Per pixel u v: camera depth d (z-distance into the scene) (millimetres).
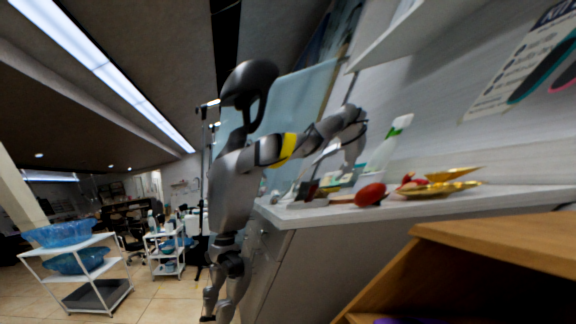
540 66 415
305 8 1594
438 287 400
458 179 565
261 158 495
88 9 1278
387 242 516
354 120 522
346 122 516
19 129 2438
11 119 2168
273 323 885
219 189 629
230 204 633
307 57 1893
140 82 2183
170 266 2053
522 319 402
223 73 2216
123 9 1321
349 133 551
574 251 195
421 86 728
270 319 869
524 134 458
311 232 542
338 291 670
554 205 391
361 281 620
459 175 431
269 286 727
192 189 7698
